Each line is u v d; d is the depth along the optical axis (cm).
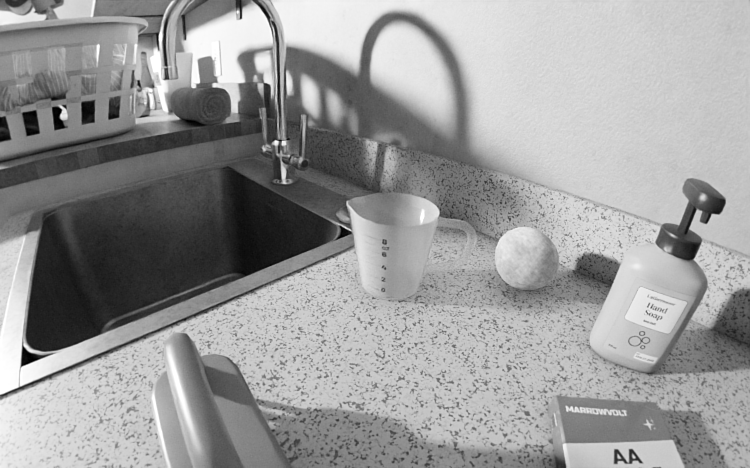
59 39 47.4
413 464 17.7
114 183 60.8
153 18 109.3
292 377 23.6
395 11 46.8
